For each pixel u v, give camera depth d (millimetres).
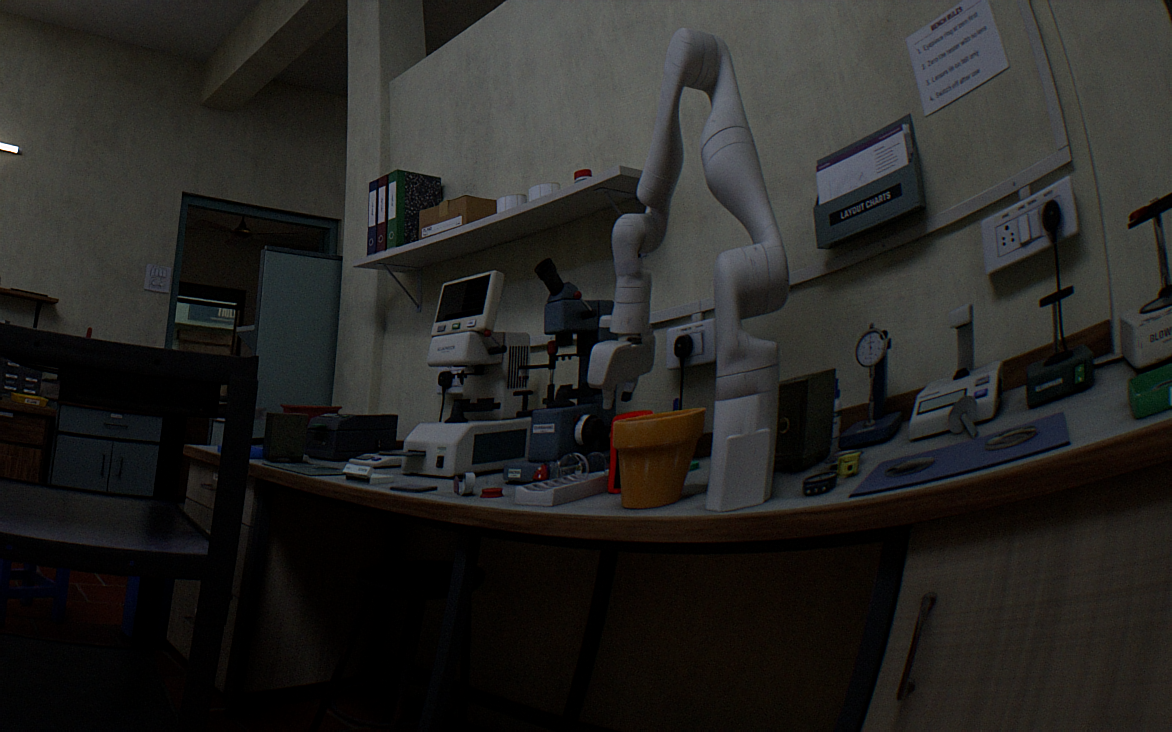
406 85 2413
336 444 1663
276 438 1623
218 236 9008
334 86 4803
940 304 478
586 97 1552
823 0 890
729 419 515
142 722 904
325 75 4670
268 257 2379
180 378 1128
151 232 4113
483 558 1297
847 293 692
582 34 1614
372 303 2163
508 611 1122
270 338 2256
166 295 3978
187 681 851
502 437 1238
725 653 537
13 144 4075
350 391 2107
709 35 875
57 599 1865
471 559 829
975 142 485
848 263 702
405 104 2389
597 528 603
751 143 704
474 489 1012
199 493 1825
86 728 851
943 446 265
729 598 616
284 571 1451
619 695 686
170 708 980
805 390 537
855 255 692
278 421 1645
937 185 553
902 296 566
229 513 1020
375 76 2553
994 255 378
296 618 1391
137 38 4514
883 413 477
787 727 289
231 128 4559
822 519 308
